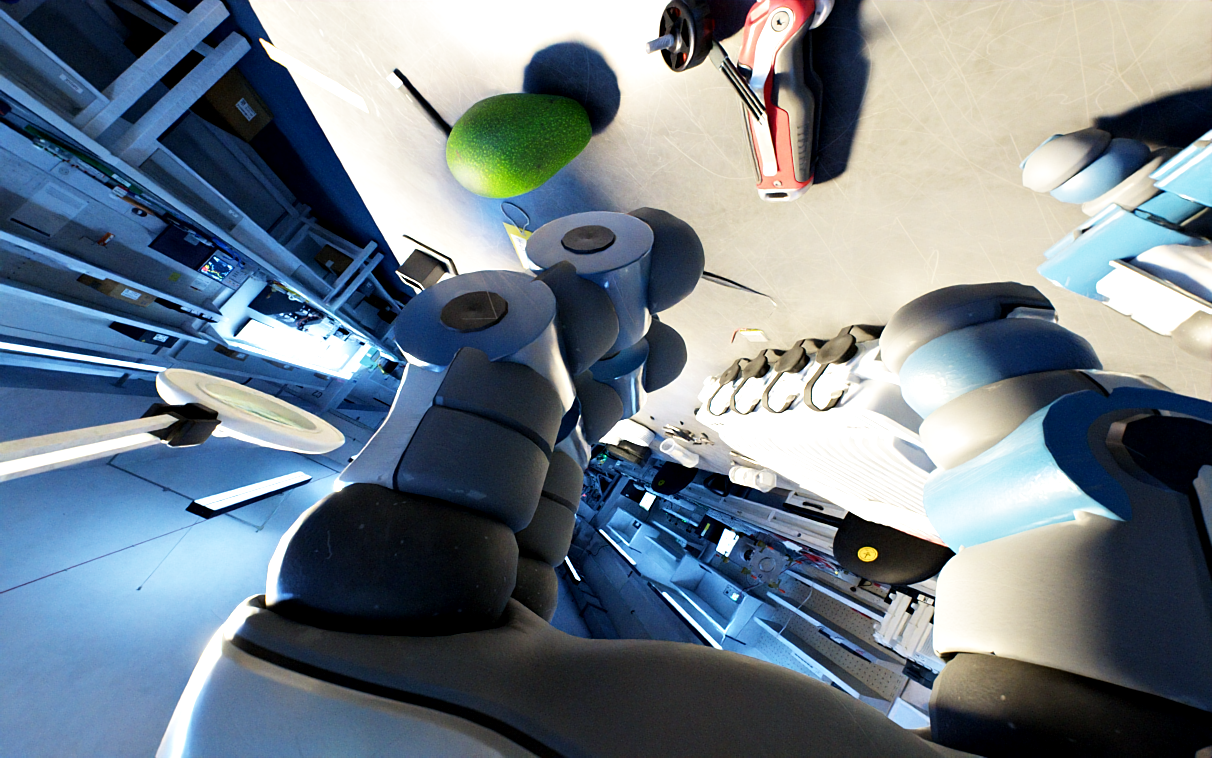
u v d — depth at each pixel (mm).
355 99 381
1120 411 51
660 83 227
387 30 285
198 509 2446
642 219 71
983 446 60
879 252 263
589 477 9269
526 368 54
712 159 258
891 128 194
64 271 2415
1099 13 134
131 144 1614
